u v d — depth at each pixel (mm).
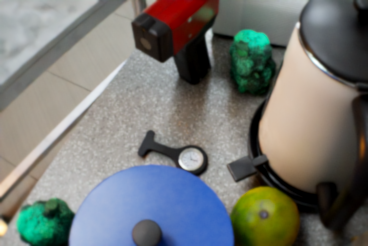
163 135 522
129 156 507
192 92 557
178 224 370
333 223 350
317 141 366
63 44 678
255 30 572
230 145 512
